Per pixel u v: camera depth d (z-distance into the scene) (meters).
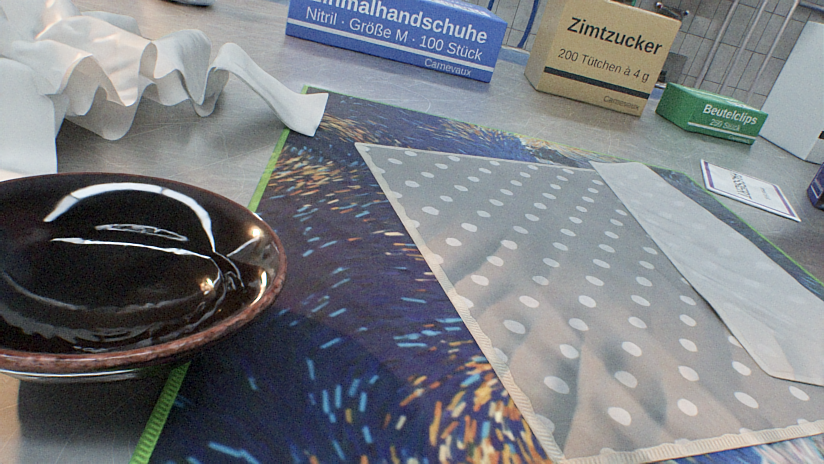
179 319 0.160
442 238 0.259
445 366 0.183
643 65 0.646
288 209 0.249
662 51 0.639
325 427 0.149
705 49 3.137
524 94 0.620
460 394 0.173
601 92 0.659
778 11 3.071
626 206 0.360
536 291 0.238
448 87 0.555
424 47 0.598
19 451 0.125
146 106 0.318
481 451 0.155
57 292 0.158
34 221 0.163
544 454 0.160
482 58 0.610
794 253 0.377
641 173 0.419
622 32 0.630
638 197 0.382
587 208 0.342
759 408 0.204
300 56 0.514
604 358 0.207
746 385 0.215
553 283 0.248
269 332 0.176
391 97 0.468
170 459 0.130
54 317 0.151
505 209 0.308
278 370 0.162
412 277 0.225
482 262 0.248
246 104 0.363
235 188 0.259
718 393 0.206
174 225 0.180
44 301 0.154
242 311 0.135
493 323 0.209
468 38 0.599
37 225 0.163
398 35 0.590
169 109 0.323
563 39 0.632
